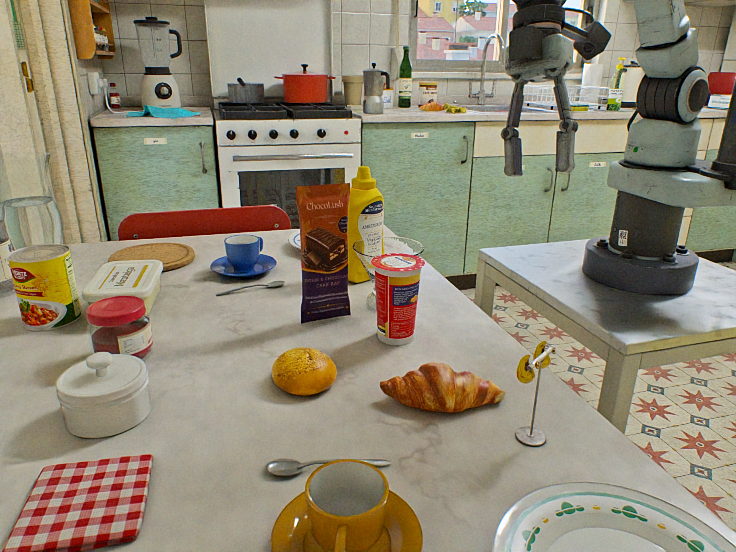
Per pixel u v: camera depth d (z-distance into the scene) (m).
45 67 1.888
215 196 2.331
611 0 3.159
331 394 0.626
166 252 1.048
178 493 0.479
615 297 0.836
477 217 2.724
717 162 0.772
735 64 3.371
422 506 0.469
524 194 2.754
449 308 0.850
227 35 2.603
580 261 0.988
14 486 0.484
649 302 0.820
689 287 0.862
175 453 0.528
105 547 0.425
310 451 0.533
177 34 2.455
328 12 2.695
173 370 0.669
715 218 3.167
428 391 0.585
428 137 2.508
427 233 2.676
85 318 0.800
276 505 0.468
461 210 2.685
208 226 1.224
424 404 0.586
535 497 0.457
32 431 0.556
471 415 0.592
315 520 0.391
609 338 0.725
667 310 0.794
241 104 2.605
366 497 0.438
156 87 2.411
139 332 0.671
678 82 0.775
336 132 2.348
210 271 0.985
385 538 0.431
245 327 0.780
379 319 0.735
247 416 0.585
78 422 0.540
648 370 2.167
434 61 3.062
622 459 0.529
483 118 2.529
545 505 0.451
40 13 1.841
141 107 2.613
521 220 2.802
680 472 1.623
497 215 2.752
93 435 0.544
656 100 0.803
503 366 0.689
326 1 2.676
